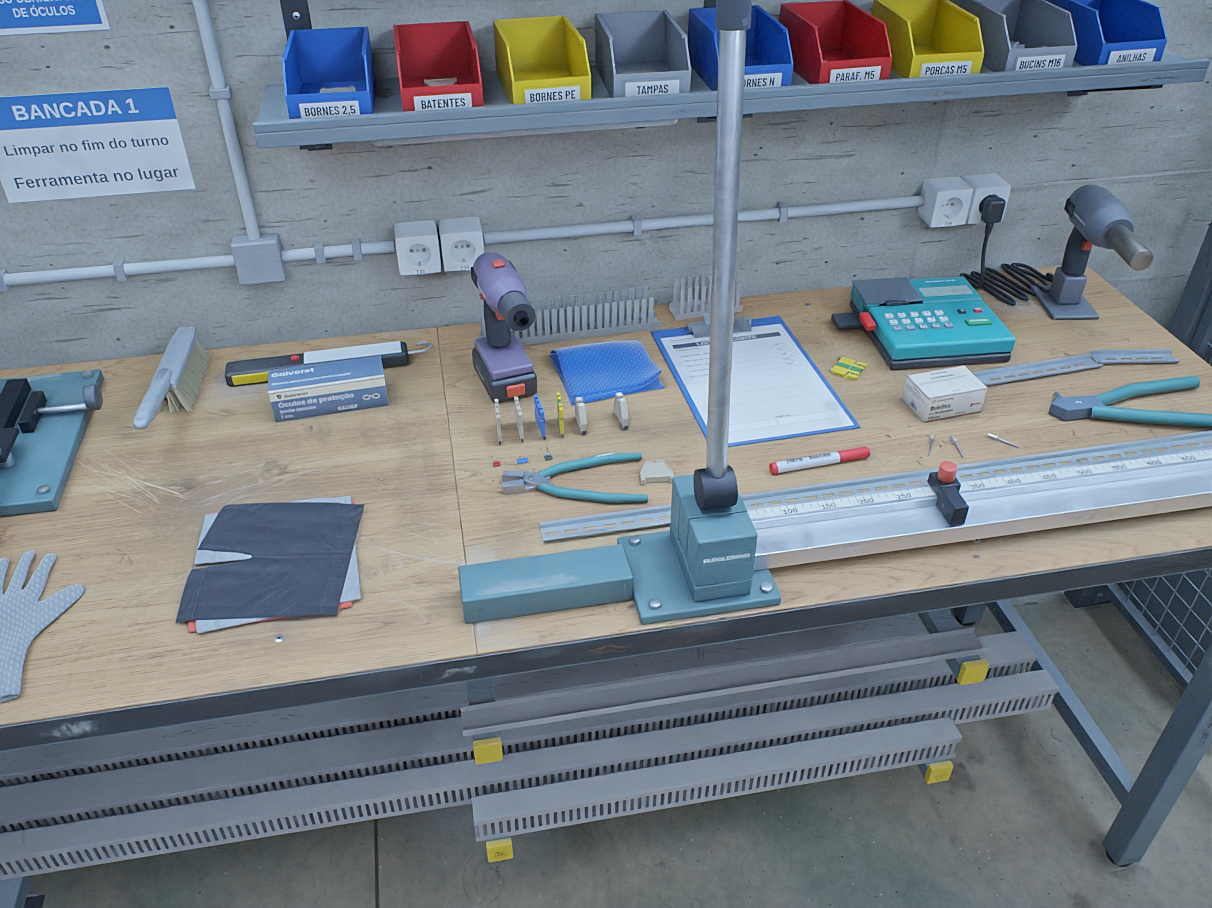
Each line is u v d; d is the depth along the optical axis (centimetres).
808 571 123.3
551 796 159.8
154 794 160.3
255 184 151.7
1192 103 173.9
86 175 146.0
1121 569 125.9
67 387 152.0
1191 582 204.5
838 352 163.0
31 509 131.7
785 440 144.4
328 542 126.3
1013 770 205.1
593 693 150.8
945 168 172.4
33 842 153.8
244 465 140.1
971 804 199.0
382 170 154.0
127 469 139.5
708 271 175.7
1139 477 131.2
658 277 174.6
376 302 167.2
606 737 173.2
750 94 137.1
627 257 171.1
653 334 167.1
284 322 166.2
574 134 156.4
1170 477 131.3
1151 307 200.0
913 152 169.4
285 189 153.0
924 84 141.0
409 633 115.5
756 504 133.3
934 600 122.5
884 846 191.9
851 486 136.0
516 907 182.6
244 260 155.0
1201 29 165.8
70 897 184.3
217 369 159.5
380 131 130.6
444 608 118.6
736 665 153.8
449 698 175.2
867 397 152.9
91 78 138.6
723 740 168.1
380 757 165.7
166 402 152.3
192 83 141.5
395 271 164.5
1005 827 195.0
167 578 122.6
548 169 159.0
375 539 128.1
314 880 186.8
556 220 164.5
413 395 153.6
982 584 122.4
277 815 157.8
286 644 114.2
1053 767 205.6
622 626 116.3
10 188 145.1
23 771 163.8
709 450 111.5
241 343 167.1
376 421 148.3
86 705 107.5
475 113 131.6
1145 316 171.9
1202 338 191.8
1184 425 145.6
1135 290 196.6
